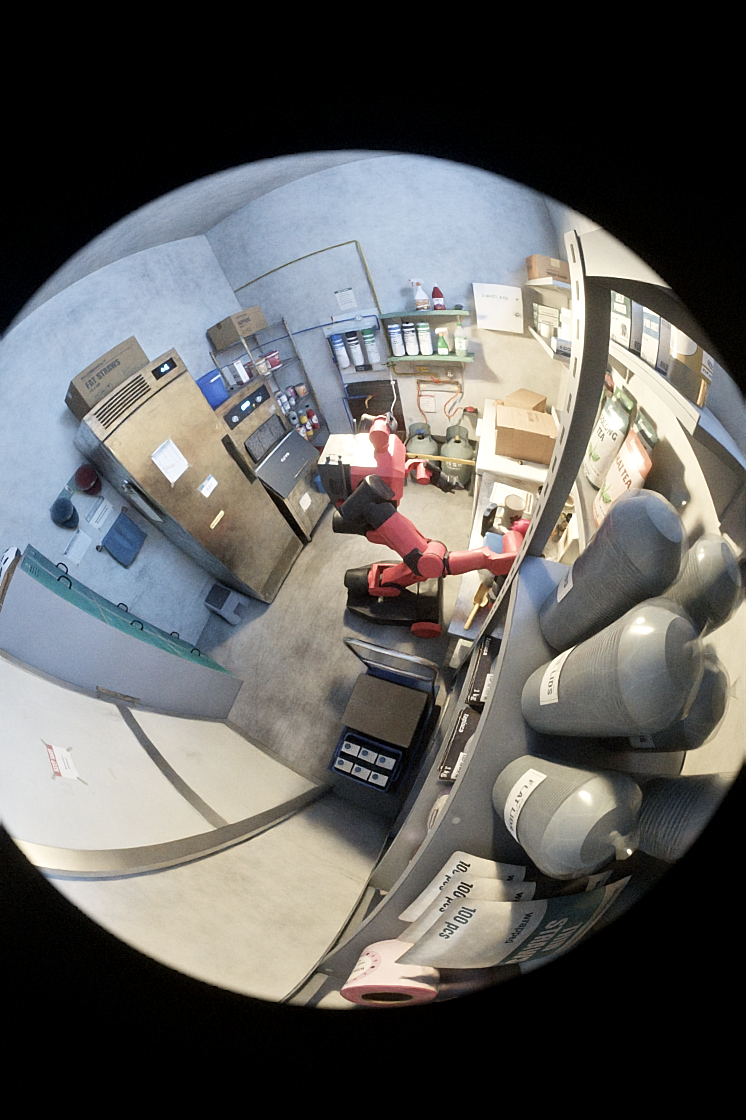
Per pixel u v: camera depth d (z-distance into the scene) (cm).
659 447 30.8
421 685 144.9
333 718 162.8
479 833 20.2
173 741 95.7
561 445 18.4
